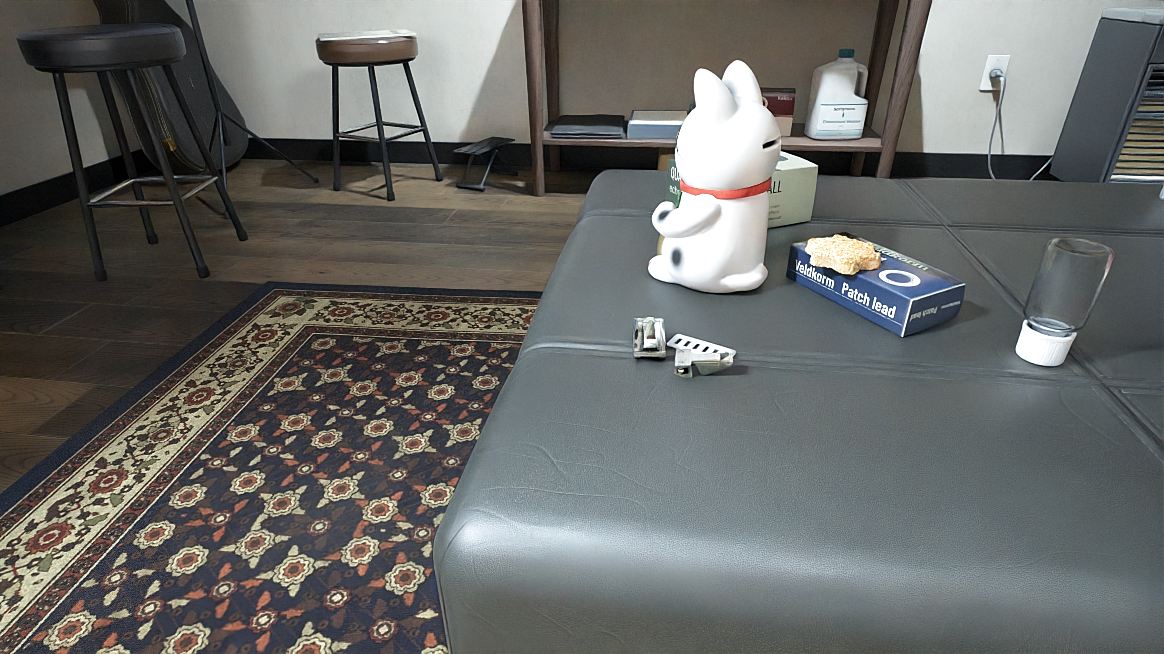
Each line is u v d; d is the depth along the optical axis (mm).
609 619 335
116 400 1234
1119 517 344
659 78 2427
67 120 1554
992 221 744
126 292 1655
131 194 2397
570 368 481
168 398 1227
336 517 953
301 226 2067
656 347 486
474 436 1114
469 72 2523
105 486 1018
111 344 1422
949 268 629
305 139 2747
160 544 913
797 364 484
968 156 2379
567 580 334
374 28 2499
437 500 981
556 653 356
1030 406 431
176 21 2425
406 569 868
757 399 442
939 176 2428
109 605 825
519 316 1496
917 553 325
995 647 306
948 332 519
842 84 2045
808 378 466
